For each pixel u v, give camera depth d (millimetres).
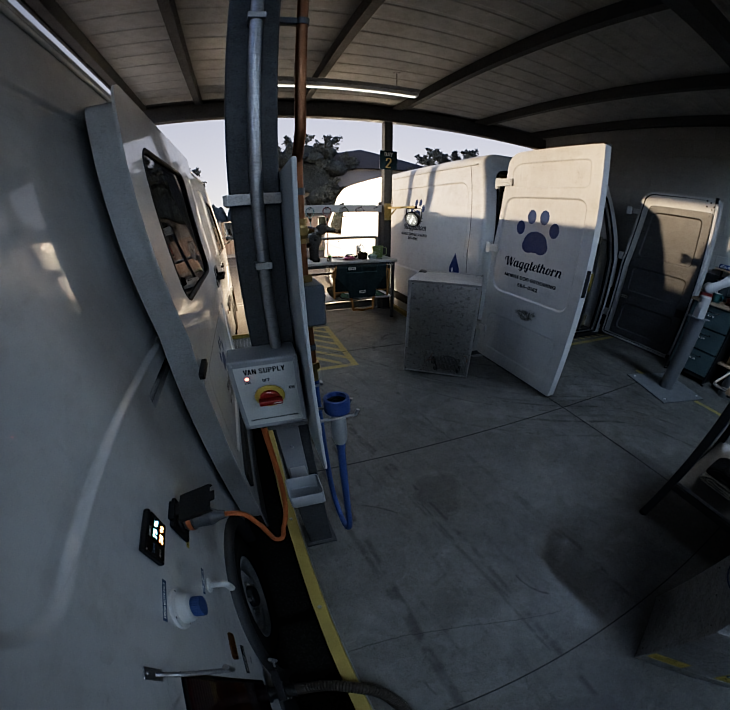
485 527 1256
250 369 614
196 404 1038
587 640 709
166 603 423
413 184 3333
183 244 1476
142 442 630
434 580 1028
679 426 1811
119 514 428
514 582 990
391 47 1572
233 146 454
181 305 868
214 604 627
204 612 458
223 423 1120
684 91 1253
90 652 190
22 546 210
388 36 1402
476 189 2426
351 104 2871
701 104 1449
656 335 2871
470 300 2147
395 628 843
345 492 868
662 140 2205
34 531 239
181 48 1169
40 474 295
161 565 472
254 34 317
